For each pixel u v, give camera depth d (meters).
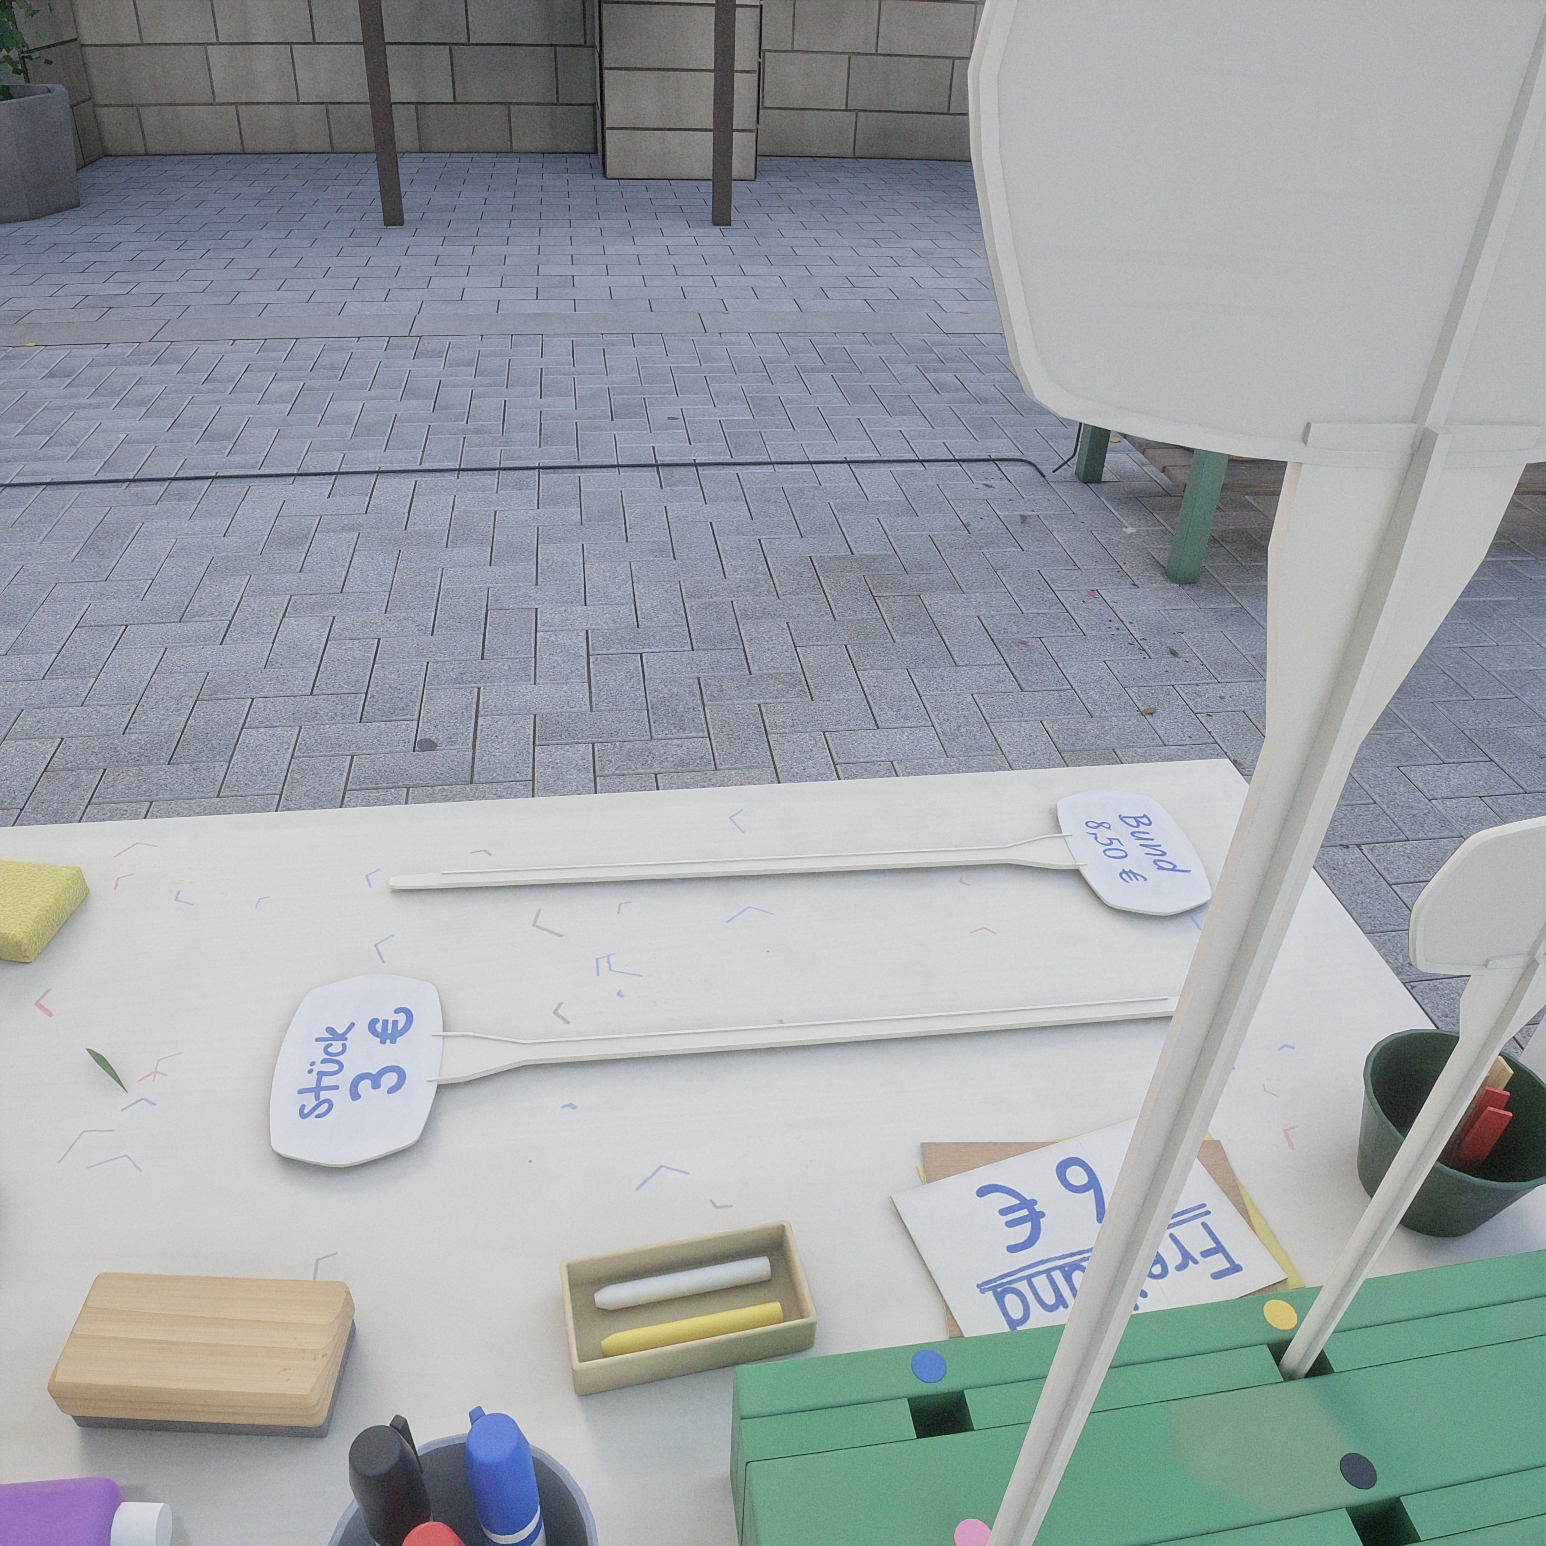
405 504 3.129
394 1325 0.498
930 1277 0.528
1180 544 2.886
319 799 2.097
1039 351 0.132
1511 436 0.146
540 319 4.588
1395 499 0.149
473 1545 0.422
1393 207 0.128
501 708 2.355
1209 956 0.194
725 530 3.069
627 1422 0.470
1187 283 0.130
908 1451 0.388
